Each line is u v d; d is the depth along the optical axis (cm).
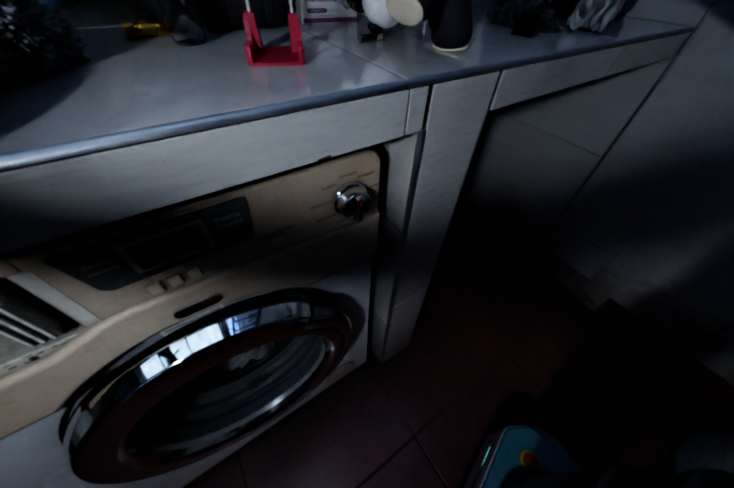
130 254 25.8
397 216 48.1
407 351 101.3
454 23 35.5
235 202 28.8
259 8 41.4
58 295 24.9
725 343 85.3
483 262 132.6
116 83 24.9
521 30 48.8
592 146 94.4
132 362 33.2
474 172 140.6
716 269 80.7
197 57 31.5
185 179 22.3
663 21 71.2
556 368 99.6
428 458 80.2
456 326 109.1
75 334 28.5
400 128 32.3
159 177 21.1
